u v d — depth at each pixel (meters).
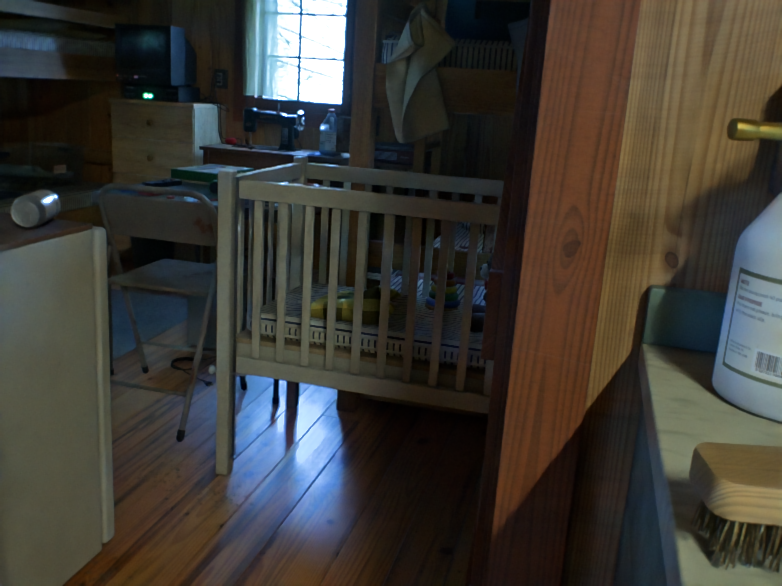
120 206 2.598
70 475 1.688
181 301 4.010
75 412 1.677
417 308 2.415
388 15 2.714
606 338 0.830
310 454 2.461
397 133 2.477
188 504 2.133
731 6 0.729
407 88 2.367
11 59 3.882
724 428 0.600
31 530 1.584
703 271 0.789
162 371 3.066
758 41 0.729
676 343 0.790
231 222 2.103
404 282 2.593
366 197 1.990
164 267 2.882
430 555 1.967
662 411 0.626
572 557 0.898
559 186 0.789
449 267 2.541
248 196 2.076
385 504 2.194
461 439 2.638
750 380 0.625
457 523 2.122
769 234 0.610
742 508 0.400
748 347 0.624
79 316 1.648
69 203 4.530
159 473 2.282
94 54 4.581
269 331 2.219
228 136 4.872
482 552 1.015
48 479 1.616
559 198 0.792
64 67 4.269
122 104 4.549
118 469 2.290
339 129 2.568
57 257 1.555
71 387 1.652
